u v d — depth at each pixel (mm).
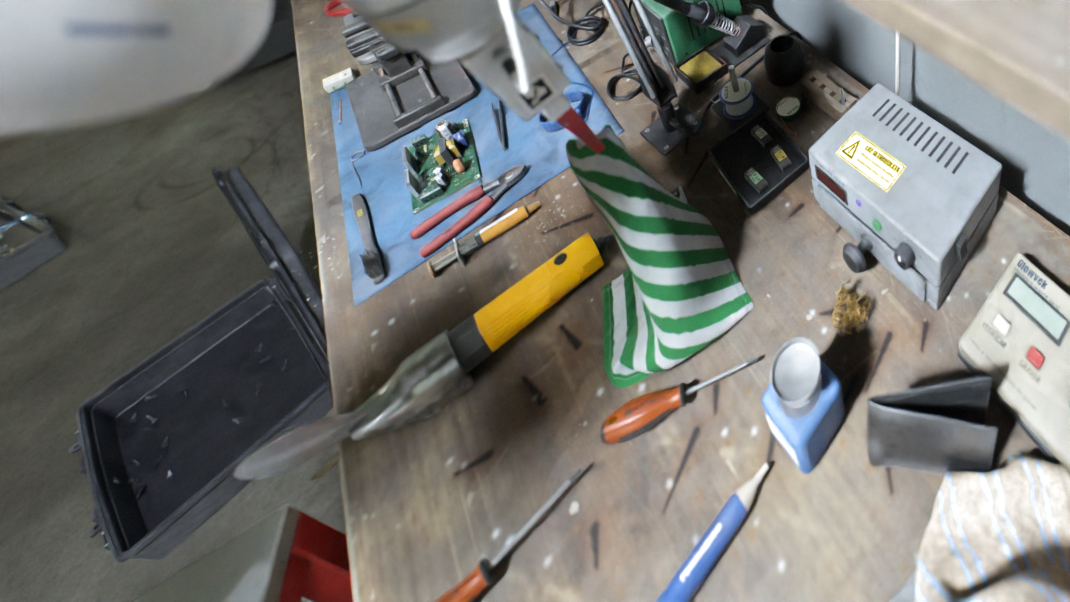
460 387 480
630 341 512
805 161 675
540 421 468
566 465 443
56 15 157
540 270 532
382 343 521
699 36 855
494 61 318
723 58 859
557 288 533
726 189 661
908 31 270
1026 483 405
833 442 454
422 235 612
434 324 534
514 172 669
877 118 634
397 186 667
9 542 1043
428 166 688
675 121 721
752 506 421
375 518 417
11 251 1516
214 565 378
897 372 496
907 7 263
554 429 463
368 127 730
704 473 438
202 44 185
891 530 409
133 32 170
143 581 998
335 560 428
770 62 792
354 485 433
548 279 528
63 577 1003
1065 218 685
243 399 1229
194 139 1881
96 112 172
